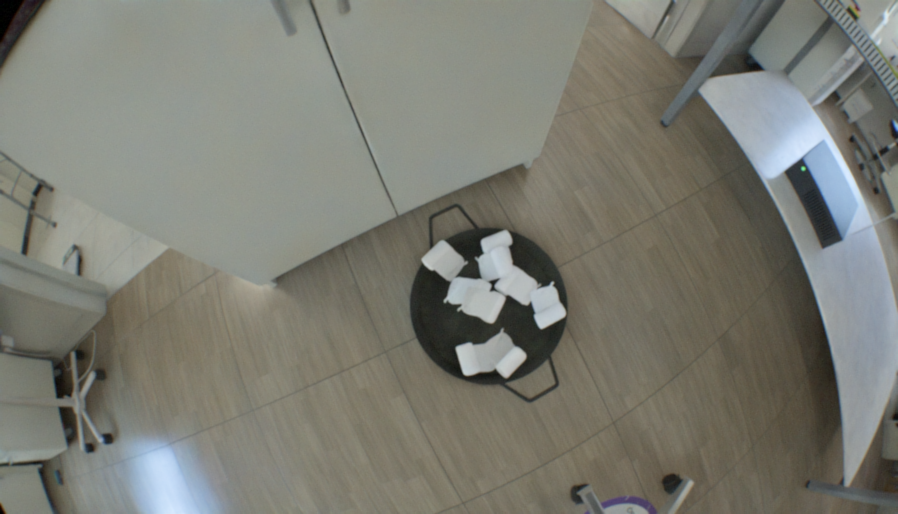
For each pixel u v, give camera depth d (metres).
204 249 0.501
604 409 0.761
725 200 0.922
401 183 0.673
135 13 0.118
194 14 0.169
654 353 0.796
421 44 0.364
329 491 0.701
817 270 0.619
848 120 1.217
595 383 0.779
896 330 0.544
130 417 0.707
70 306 0.605
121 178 0.257
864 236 0.663
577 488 0.671
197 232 0.451
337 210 0.645
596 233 0.881
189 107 0.259
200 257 0.512
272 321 0.815
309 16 0.252
